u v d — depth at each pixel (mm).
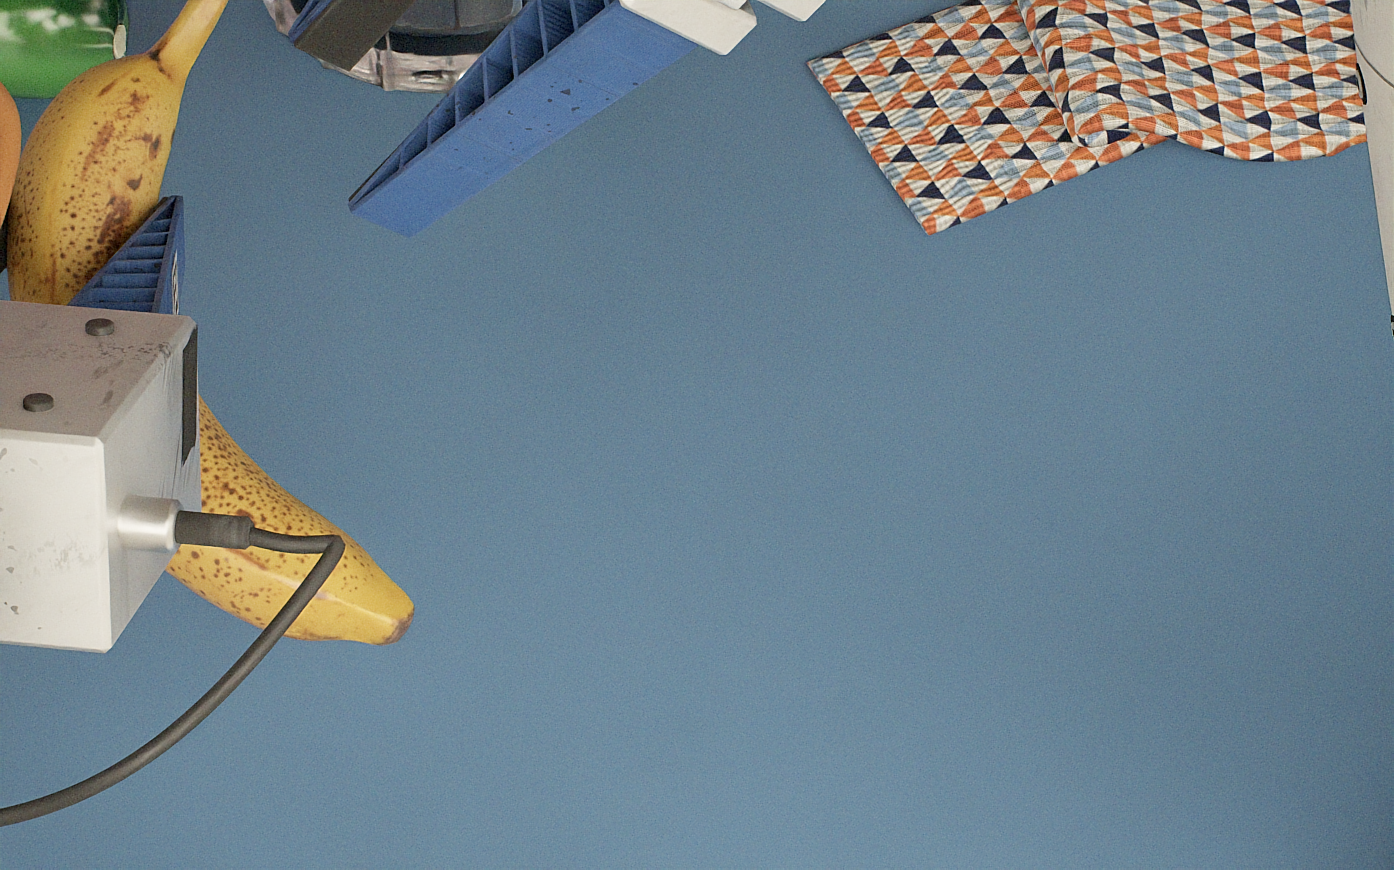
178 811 1050
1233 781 1053
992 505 1108
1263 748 1059
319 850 1042
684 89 1202
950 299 1152
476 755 1060
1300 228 1167
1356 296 1152
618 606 1088
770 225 1170
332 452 1121
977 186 1172
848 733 1063
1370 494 1109
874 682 1072
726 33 884
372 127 1194
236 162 1186
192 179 1182
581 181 1181
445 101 911
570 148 1188
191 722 806
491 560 1098
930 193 1171
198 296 1155
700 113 1196
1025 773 1055
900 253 1163
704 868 1038
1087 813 1047
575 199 1176
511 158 917
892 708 1067
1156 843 1041
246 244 1167
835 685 1072
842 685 1072
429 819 1048
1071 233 1167
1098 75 1177
